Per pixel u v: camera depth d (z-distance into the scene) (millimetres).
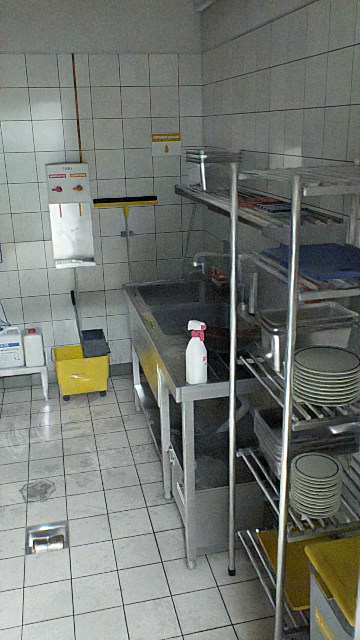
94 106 3816
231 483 2309
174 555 2583
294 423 1677
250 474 2540
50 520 2835
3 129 3735
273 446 2017
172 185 4097
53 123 3792
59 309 4193
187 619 2247
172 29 3780
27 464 3314
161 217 4151
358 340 2192
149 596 2362
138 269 4234
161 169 4045
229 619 2242
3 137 3750
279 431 2219
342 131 2160
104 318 4293
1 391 4247
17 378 4283
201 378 2226
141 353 3275
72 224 4008
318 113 2333
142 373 4493
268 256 1907
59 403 4040
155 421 3351
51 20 3605
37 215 3952
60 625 2235
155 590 2391
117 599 2351
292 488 1888
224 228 3752
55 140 3827
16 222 3935
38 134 3792
